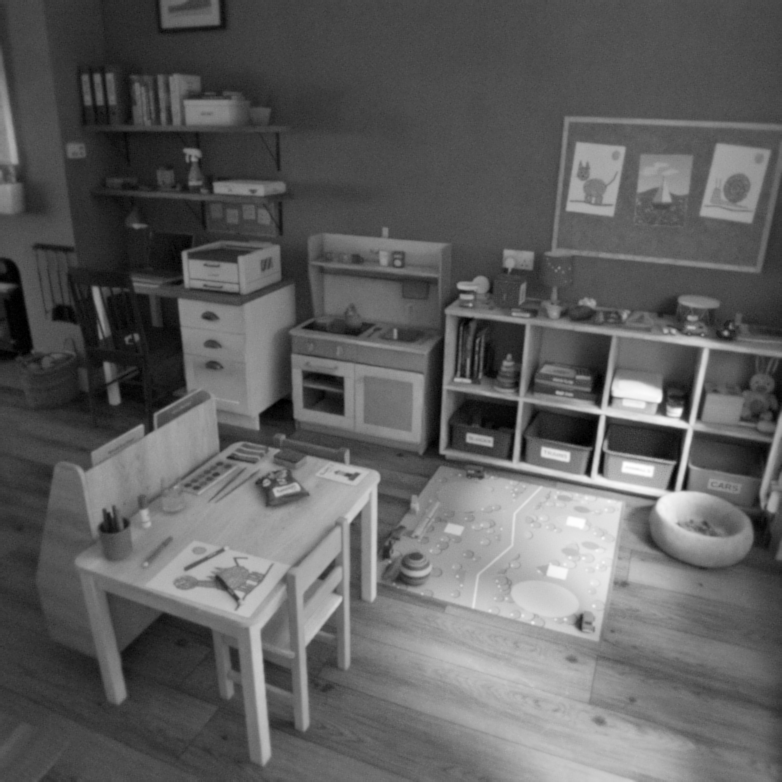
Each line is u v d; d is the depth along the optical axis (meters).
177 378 4.026
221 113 3.272
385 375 3.255
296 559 1.735
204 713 1.867
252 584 1.636
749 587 2.414
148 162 3.800
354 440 3.493
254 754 1.705
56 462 3.210
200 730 1.813
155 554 1.725
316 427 3.568
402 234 3.370
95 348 3.405
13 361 4.496
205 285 3.325
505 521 2.802
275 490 1.982
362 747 1.776
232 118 3.294
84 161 3.654
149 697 1.914
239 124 3.359
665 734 1.818
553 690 1.968
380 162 3.283
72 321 3.906
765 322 2.869
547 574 2.475
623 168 2.864
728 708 1.899
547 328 3.225
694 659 2.083
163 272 3.693
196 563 1.692
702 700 1.929
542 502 2.945
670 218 2.860
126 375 3.750
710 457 3.092
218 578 1.637
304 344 3.392
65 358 3.828
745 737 1.804
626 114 2.798
